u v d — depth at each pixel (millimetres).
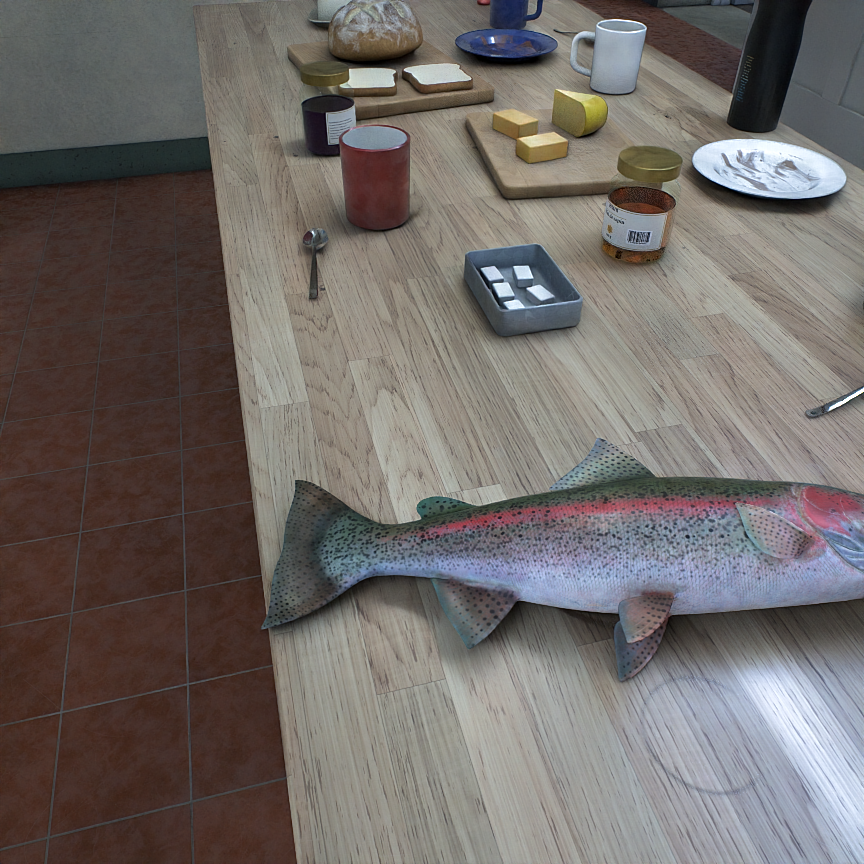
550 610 498
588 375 689
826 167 1004
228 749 1213
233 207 942
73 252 2426
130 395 1884
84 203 2694
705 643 480
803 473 596
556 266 778
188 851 1099
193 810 1142
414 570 494
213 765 1193
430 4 1735
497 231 899
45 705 1267
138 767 1190
